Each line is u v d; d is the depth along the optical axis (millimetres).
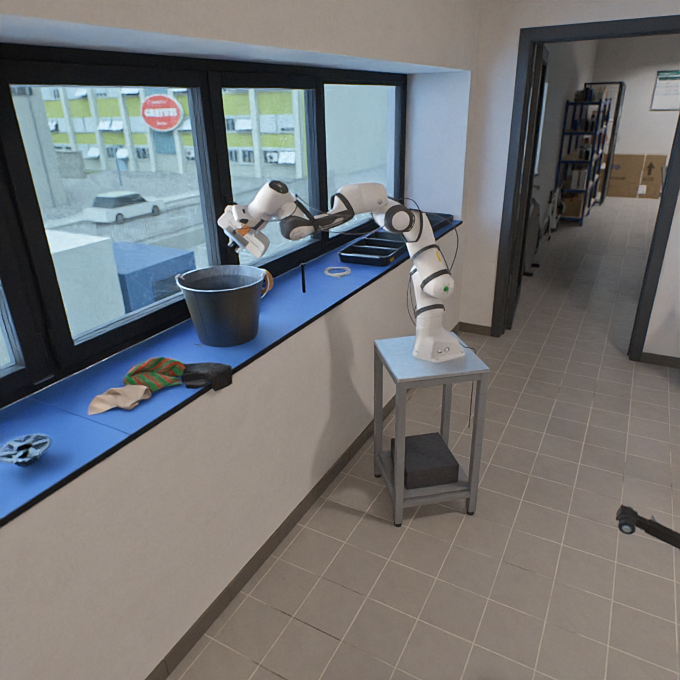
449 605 2024
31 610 1299
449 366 2181
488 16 3501
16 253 1564
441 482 2425
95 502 1413
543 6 3338
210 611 1951
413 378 2104
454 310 4212
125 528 1523
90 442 1432
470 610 2002
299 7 1811
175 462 1660
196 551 1832
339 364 2562
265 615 2004
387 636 1913
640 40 9202
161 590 1707
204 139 2128
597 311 4737
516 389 3507
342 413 2690
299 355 2214
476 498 2421
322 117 2877
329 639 1908
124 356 1923
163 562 1692
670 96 9277
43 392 1692
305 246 2913
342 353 2570
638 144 9758
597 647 1856
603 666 1794
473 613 1990
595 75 9691
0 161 1482
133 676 1662
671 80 9192
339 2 2020
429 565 2200
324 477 2612
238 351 1937
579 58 7840
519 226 4049
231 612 2020
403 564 2208
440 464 2407
